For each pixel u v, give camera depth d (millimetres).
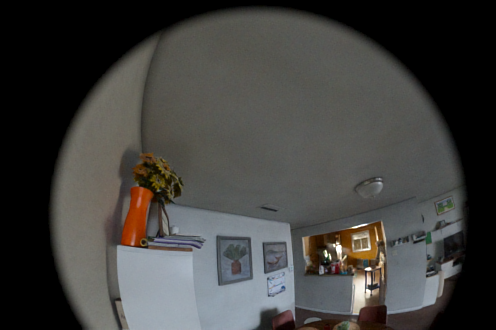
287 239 2250
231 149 520
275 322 1227
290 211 1616
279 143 500
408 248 1080
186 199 1010
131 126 188
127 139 203
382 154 448
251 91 255
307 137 454
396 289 1057
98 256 128
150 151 399
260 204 1291
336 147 491
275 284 1746
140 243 281
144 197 340
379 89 125
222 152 532
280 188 955
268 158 605
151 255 298
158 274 295
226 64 153
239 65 162
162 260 321
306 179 824
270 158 605
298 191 1020
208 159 565
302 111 326
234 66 163
